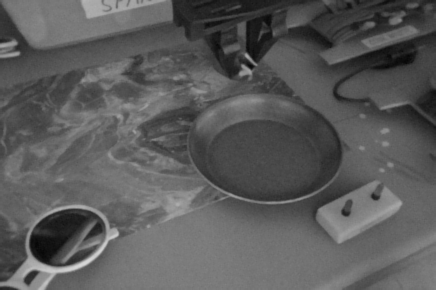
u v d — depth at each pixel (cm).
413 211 38.0
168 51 54.8
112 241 35.4
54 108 46.8
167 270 33.7
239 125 44.7
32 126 44.8
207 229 36.4
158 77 51.0
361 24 52.6
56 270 31.2
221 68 51.2
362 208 36.2
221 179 39.5
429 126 45.7
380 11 55.4
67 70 51.8
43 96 48.2
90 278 33.2
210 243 35.4
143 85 49.9
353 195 37.1
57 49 54.9
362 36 53.8
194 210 37.7
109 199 38.3
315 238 35.9
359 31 53.0
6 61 52.9
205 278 33.3
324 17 55.6
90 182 39.7
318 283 33.1
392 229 36.6
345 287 34.8
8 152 42.2
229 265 34.0
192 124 41.6
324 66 53.1
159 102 47.8
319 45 56.4
